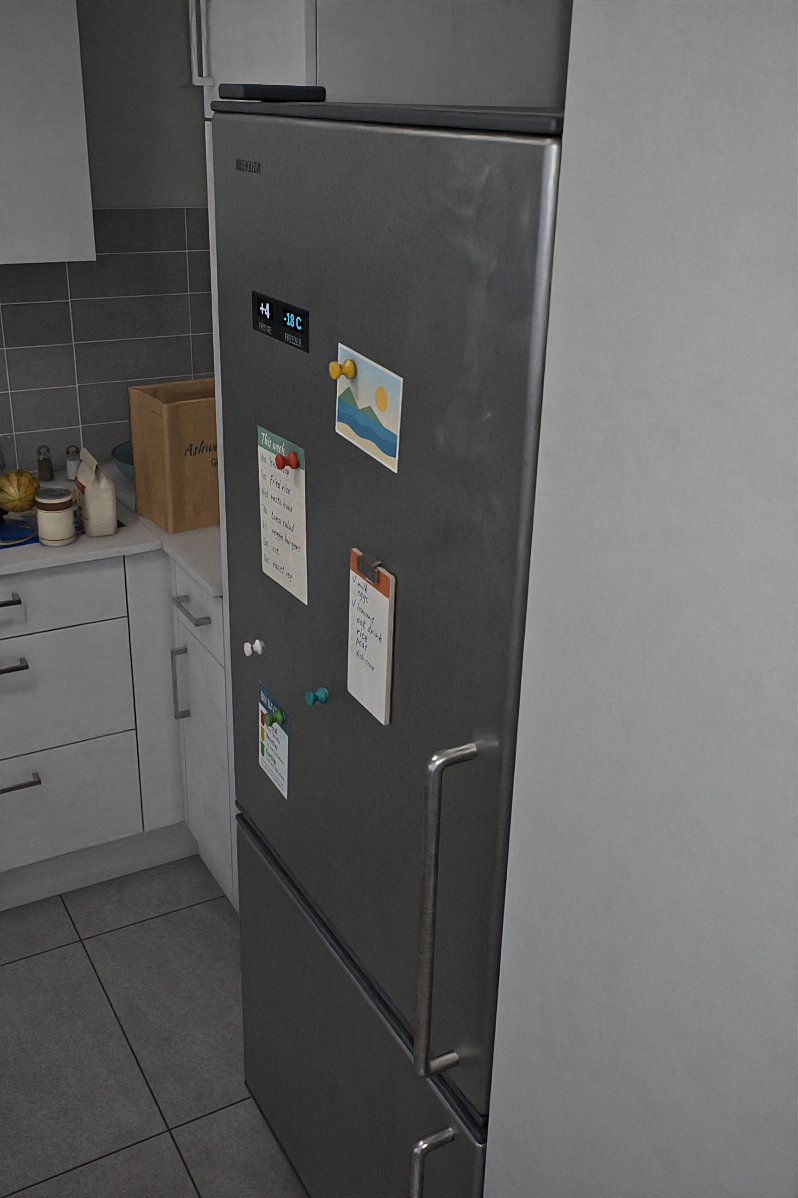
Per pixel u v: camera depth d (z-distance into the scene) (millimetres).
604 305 883
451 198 1074
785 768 803
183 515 2588
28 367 2864
